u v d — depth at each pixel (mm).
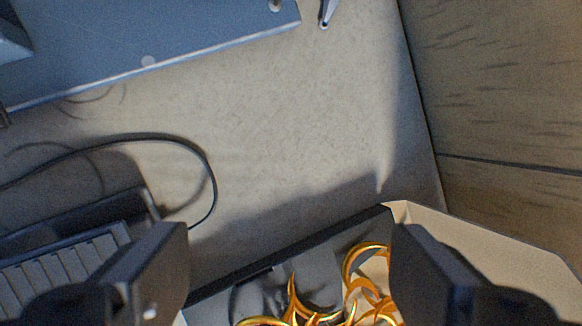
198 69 314
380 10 356
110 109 298
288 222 356
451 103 350
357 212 377
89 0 265
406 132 382
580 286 213
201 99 318
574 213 273
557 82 248
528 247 239
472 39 300
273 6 301
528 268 246
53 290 60
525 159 295
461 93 333
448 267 76
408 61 372
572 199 270
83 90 274
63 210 297
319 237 351
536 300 63
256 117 334
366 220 354
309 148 353
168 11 281
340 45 349
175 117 313
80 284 65
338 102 356
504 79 286
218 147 327
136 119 304
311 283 341
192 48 290
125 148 305
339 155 363
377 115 370
